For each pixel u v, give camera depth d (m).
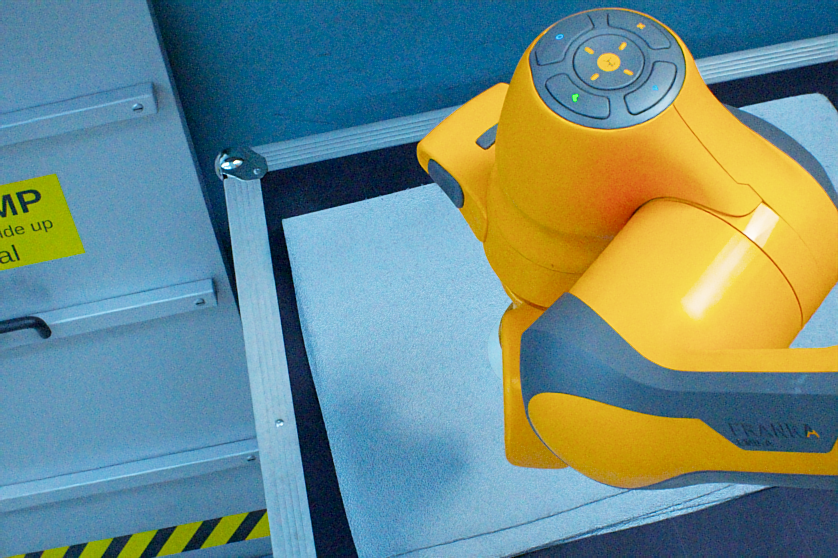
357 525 1.174
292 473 1.221
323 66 1.504
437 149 0.898
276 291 1.323
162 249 1.548
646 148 0.743
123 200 1.499
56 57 1.378
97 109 1.401
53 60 1.380
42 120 1.399
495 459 1.195
